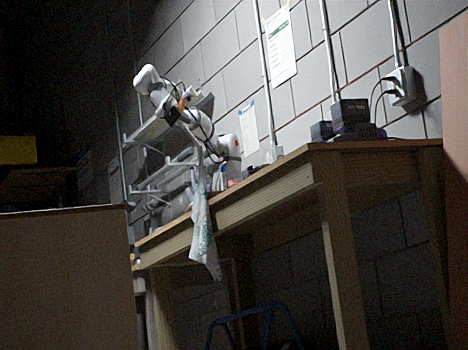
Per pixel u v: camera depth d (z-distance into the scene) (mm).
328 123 2984
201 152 3358
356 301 2658
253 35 4142
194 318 4823
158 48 5129
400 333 3251
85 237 2818
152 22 5194
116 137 5791
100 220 2849
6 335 2662
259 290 4172
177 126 3393
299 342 3447
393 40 3187
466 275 2707
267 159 3955
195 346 4824
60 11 6766
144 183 4881
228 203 3157
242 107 4260
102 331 2779
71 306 2757
